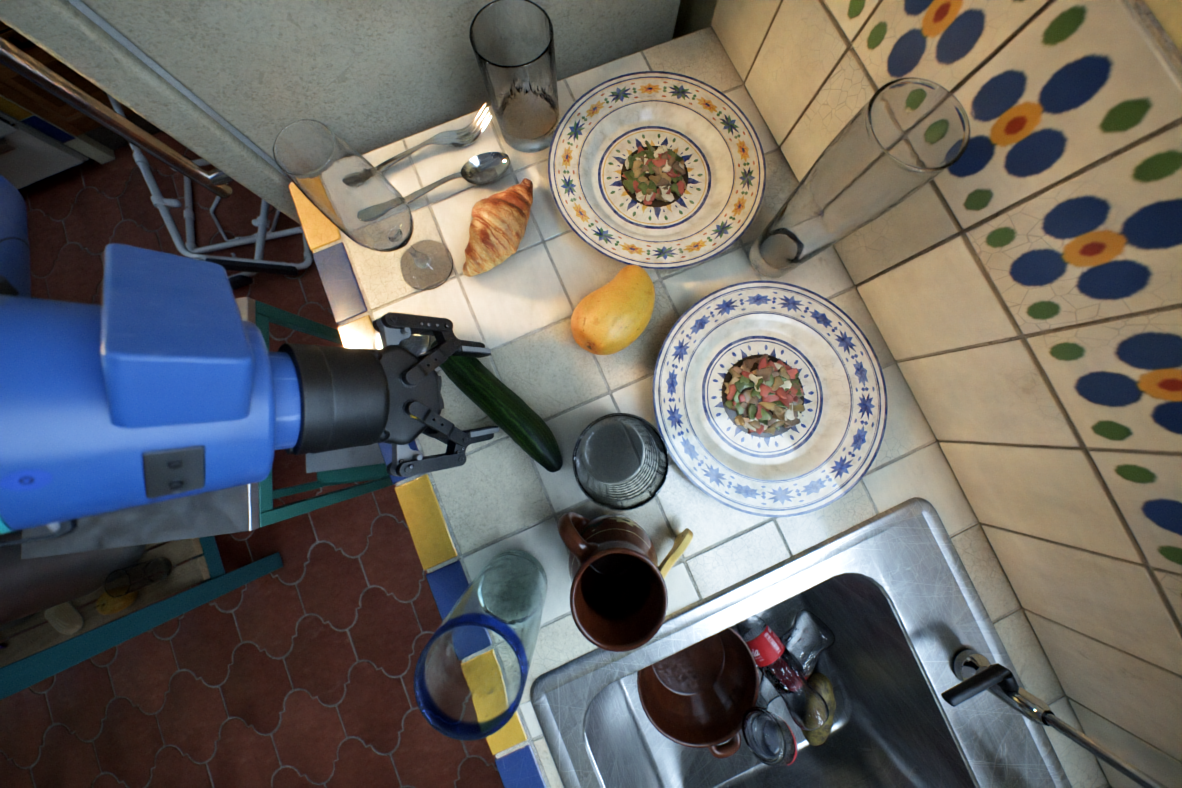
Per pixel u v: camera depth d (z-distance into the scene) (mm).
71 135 1215
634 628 231
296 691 1120
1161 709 241
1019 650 312
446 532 321
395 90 358
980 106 210
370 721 1111
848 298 351
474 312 346
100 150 1292
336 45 304
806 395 327
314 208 358
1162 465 197
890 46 241
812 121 320
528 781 297
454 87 380
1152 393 190
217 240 1300
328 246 354
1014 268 227
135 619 779
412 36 321
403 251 353
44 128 1164
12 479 96
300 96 328
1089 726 296
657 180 341
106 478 113
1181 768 241
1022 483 275
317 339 1257
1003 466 284
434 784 1090
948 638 311
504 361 340
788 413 318
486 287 349
